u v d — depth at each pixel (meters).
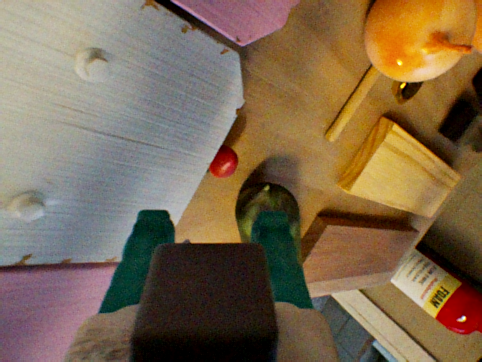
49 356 0.244
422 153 0.513
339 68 0.337
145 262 0.163
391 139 0.432
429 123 0.525
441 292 1.166
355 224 0.511
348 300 1.492
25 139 0.167
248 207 0.315
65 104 0.169
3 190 0.172
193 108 0.213
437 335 1.311
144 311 0.089
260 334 0.086
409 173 0.521
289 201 0.318
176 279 0.099
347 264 0.554
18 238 0.189
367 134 0.432
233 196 0.336
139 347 0.083
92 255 0.223
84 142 0.184
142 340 0.083
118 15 0.164
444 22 0.274
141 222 0.180
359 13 0.317
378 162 0.442
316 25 0.292
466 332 1.143
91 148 0.187
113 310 0.140
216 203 0.326
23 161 0.171
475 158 0.752
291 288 0.156
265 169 0.345
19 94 0.156
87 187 0.197
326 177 0.424
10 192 0.175
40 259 0.202
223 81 0.217
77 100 0.171
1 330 0.211
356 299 1.474
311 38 0.296
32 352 0.233
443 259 1.227
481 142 0.668
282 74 0.296
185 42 0.190
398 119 0.461
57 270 0.214
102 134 0.187
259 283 0.099
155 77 0.189
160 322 0.086
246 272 0.103
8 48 0.146
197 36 0.192
